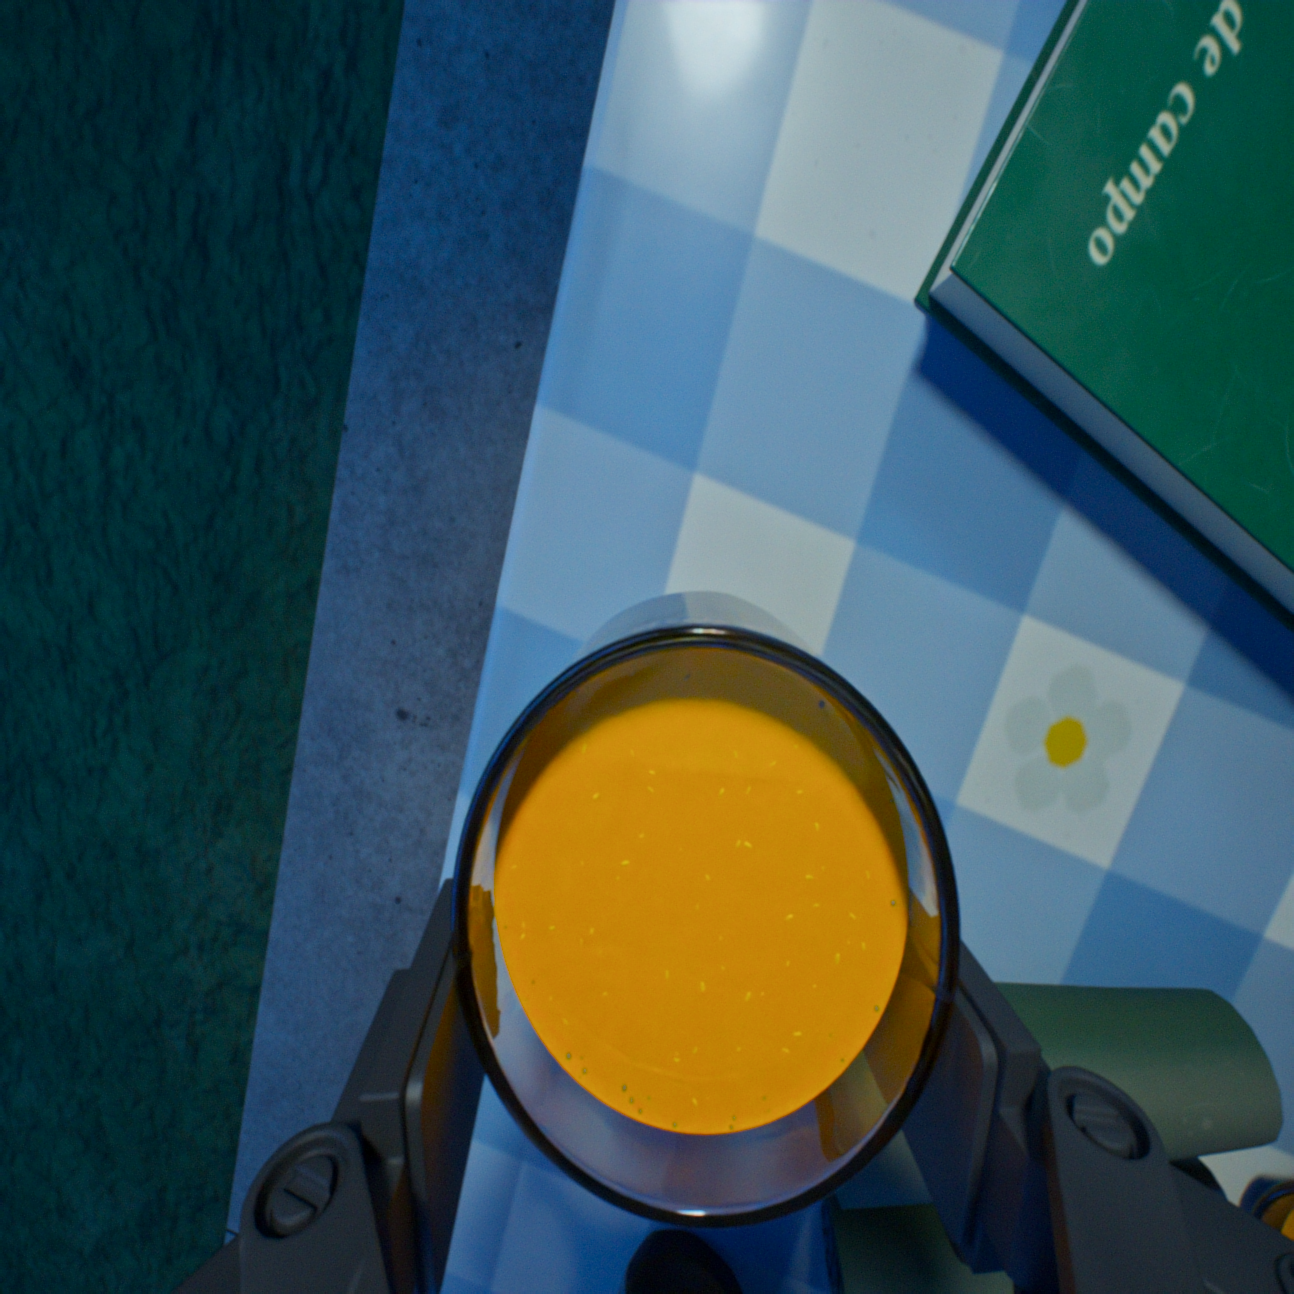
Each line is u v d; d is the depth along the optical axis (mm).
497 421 928
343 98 870
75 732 1105
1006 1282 187
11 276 978
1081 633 190
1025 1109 77
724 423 187
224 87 907
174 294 963
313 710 1030
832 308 180
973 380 180
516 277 892
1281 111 142
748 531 192
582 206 181
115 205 947
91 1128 1254
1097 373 154
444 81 857
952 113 169
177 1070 1213
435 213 886
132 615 1059
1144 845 199
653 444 190
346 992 1118
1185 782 195
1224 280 148
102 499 1028
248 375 975
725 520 192
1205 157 144
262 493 975
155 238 951
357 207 893
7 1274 1340
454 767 1028
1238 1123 168
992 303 153
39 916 1177
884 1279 191
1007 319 154
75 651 1078
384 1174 69
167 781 1108
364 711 1023
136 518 1029
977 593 190
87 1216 1295
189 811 1114
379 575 983
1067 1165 65
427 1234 75
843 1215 204
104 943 1176
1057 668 192
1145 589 186
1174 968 205
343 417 945
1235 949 203
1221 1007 181
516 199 875
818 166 174
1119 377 154
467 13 841
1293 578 167
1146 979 207
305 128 880
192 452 1003
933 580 190
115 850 1140
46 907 1173
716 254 180
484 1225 245
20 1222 1312
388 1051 74
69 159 941
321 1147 68
